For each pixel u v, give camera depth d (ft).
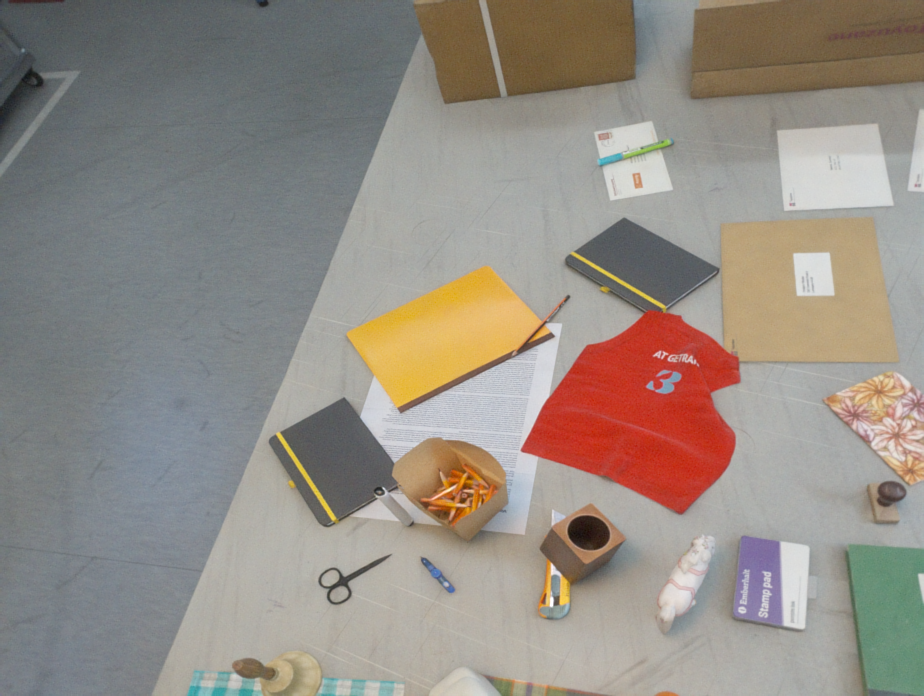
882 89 4.823
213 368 7.950
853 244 4.183
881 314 3.904
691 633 3.222
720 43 4.637
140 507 7.135
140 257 9.197
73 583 6.815
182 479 7.222
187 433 7.525
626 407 3.884
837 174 4.493
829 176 4.497
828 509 3.404
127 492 7.262
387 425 4.119
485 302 4.459
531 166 5.076
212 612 3.706
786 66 4.806
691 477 3.600
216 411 7.612
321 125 10.000
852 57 4.691
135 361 8.226
